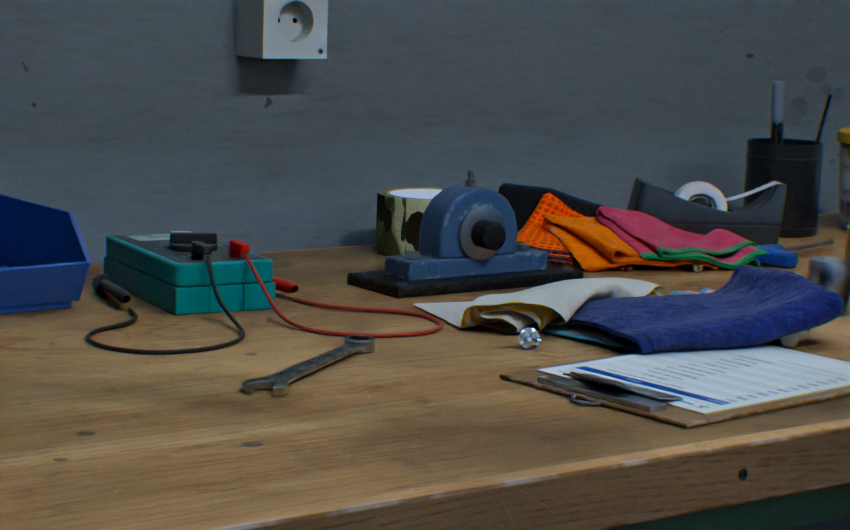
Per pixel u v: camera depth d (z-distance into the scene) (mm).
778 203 1890
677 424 1137
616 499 1051
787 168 1966
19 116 1654
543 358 1325
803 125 2220
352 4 1833
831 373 1285
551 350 1354
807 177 1972
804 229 1981
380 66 1864
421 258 1595
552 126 2002
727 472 1099
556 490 1024
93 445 1050
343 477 1001
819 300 1382
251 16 1740
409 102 1890
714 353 1340
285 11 1754
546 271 1647
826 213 2200
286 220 1829
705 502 1092
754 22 2148
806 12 2193
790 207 1973
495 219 1614
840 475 1157
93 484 973
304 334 1383
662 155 2099
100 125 1700
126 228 1731
